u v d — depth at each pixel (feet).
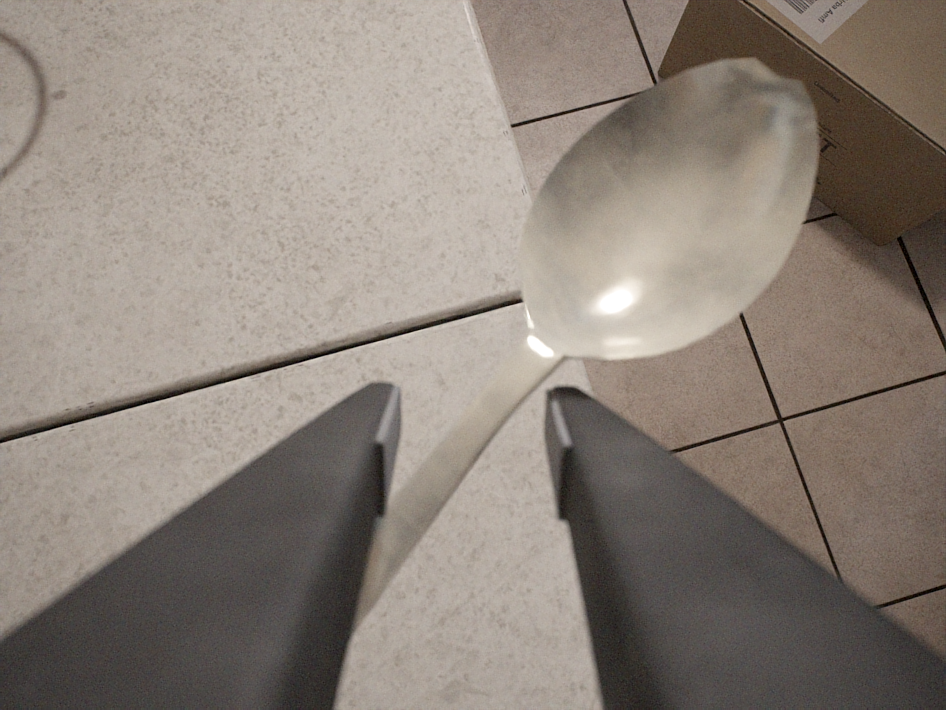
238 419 0.773
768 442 3.747
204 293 0.803
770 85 0.380
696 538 0.221
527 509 0.754
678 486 0.256
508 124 0.859
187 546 0.210
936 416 3.782
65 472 0.759
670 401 3.789
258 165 0.837
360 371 0.785
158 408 0.775
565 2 4.309
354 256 0.814
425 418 0.774
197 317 0.797
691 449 3.736
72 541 0.744
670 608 0.187
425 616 0.731
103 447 0.765
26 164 0.835
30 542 0.744
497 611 0.732
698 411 3.779
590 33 4.264
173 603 0.184
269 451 0.278
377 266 0.811
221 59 0.867
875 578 3.602
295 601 0.188
